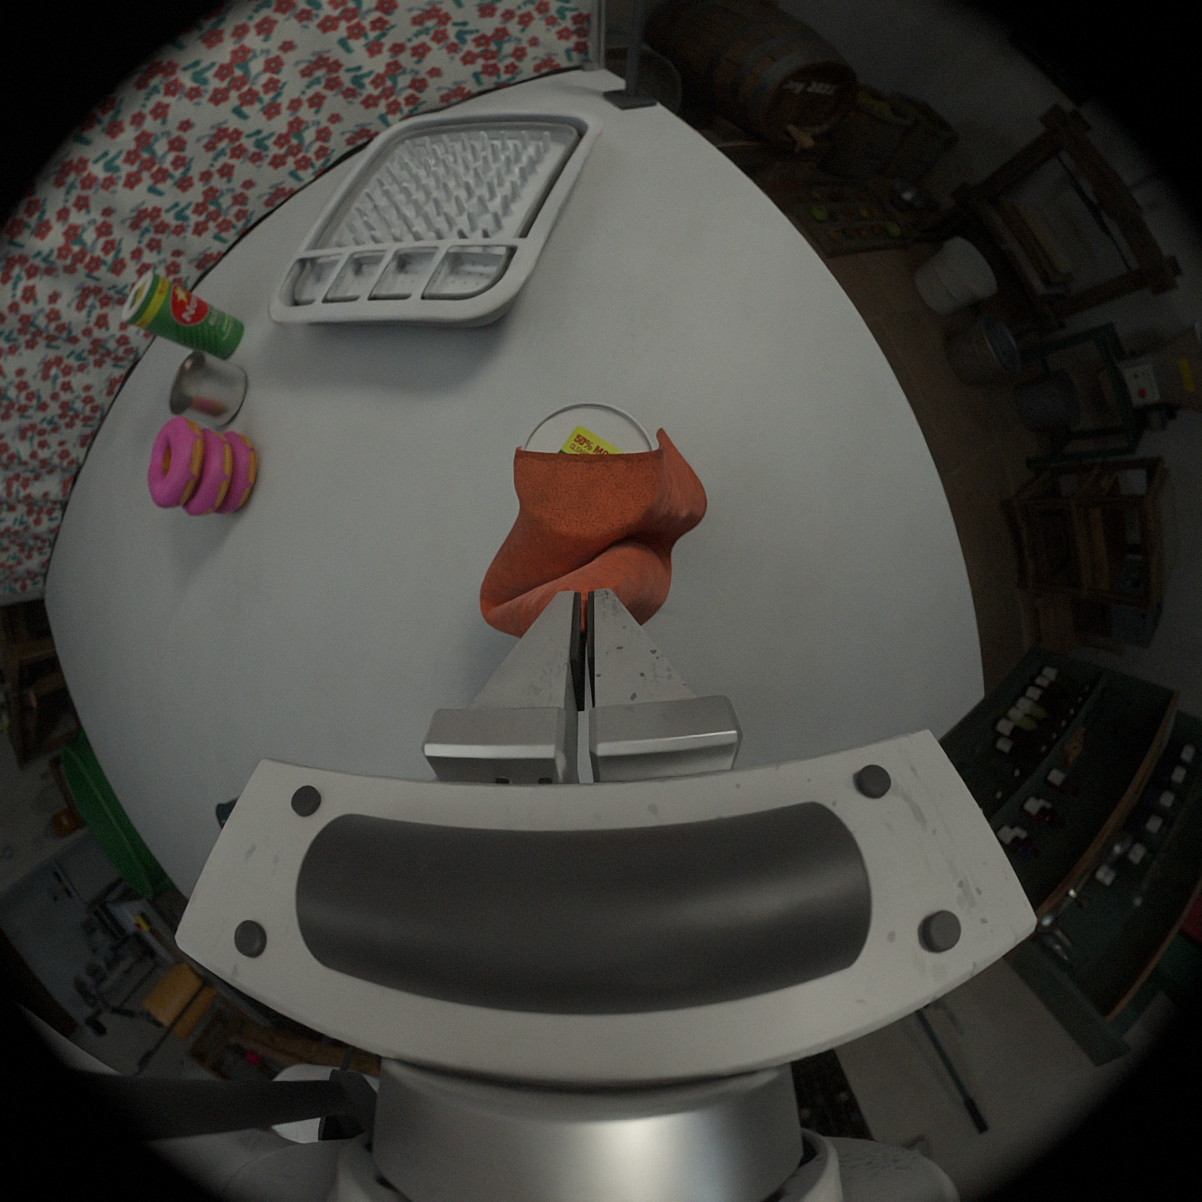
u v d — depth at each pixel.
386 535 0.351
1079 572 0.776
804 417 0.341
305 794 0.050
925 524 0.359
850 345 0.328
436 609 0.362
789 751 0.393
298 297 0.246
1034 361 0.979
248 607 0.357
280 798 0.050
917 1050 0.394
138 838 0.476
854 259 0.955
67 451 0.244
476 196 0.234
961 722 1.246
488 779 0.066
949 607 0.374
